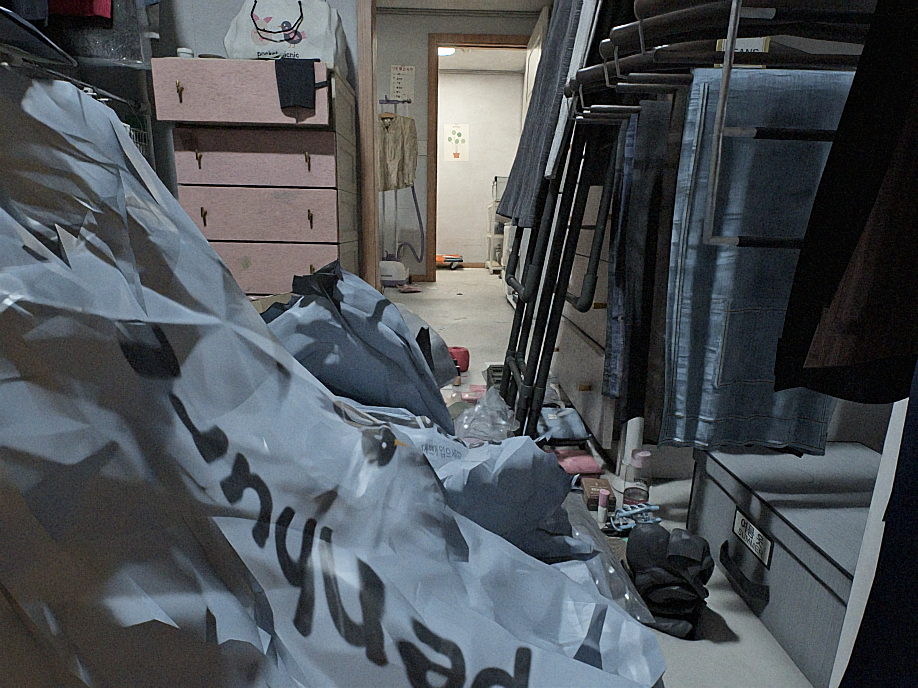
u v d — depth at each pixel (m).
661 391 0.703
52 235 0.173
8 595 0.120
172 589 0.150
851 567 0.581
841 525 0.664
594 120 0.816
